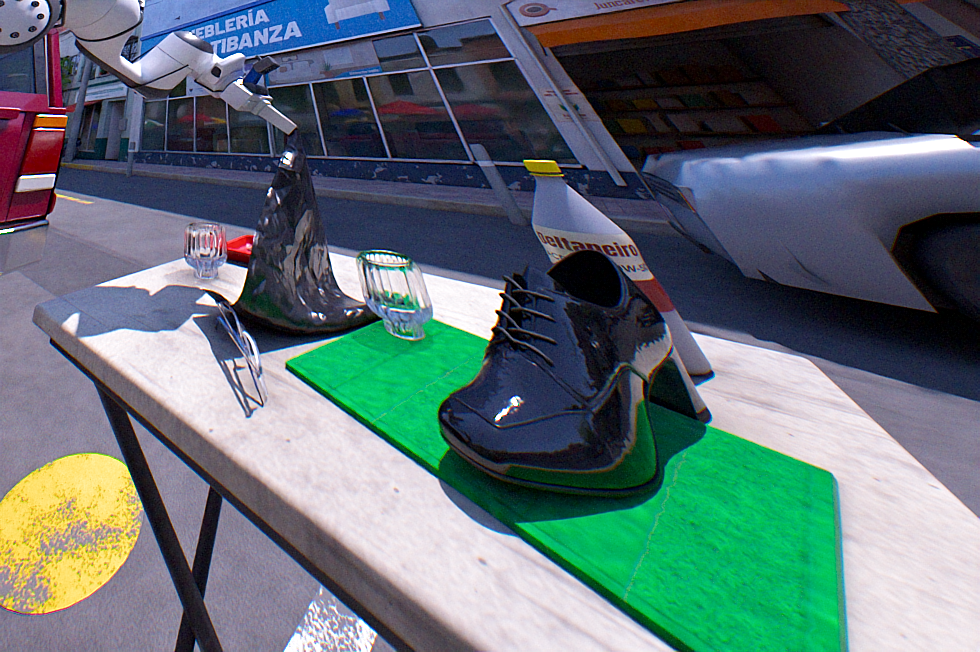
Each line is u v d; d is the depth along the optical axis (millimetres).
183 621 362
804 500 190
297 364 305
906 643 139
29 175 1314
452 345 332
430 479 206
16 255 1113
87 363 332
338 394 269
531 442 200
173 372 300
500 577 160
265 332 362
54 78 1599
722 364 309
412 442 227
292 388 281
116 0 437
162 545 357
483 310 406
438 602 151
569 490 188
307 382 287
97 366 322
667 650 137
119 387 297
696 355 299
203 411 257
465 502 193
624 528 176
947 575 160
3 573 633
